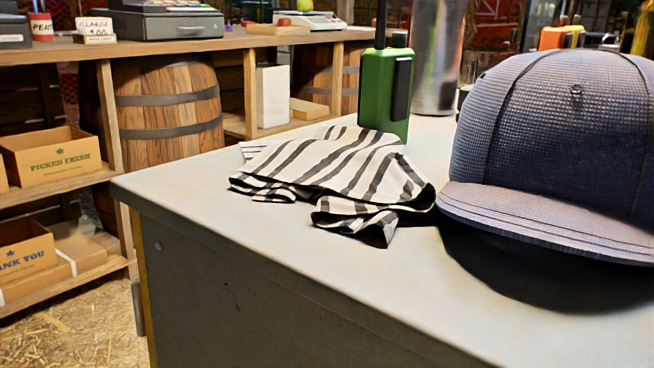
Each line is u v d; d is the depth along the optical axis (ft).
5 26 4.646
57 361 4.965
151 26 5.681
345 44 9.199
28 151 5.160
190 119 6.451
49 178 5.401
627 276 0.958
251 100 7.260
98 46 5.204
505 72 1.175
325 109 8.859
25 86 6.485
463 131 1.264
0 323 5.488
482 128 1.177
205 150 6.759
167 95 6.180
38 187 5.284
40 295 5.473
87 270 5.962
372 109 1.575
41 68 6.444
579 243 0.852
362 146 1.488
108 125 5.635
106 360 5.004
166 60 6.105
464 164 1.236
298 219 1.147
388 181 1.243
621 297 0.888
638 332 0.794
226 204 1.213
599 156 0.998
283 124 8.224
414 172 1.427
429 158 1.624
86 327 5.477
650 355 0.742
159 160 6.363
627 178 1.000
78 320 5.587
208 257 1.199
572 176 1.024
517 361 0.719
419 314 0.818
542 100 1.057
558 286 0.915
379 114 1.573
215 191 1.289
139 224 1.403
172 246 1.297
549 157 1.041
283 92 8.041
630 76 1.025
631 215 1.016
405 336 0.808
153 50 5.704
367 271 0.940
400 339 0.817
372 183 1.227
